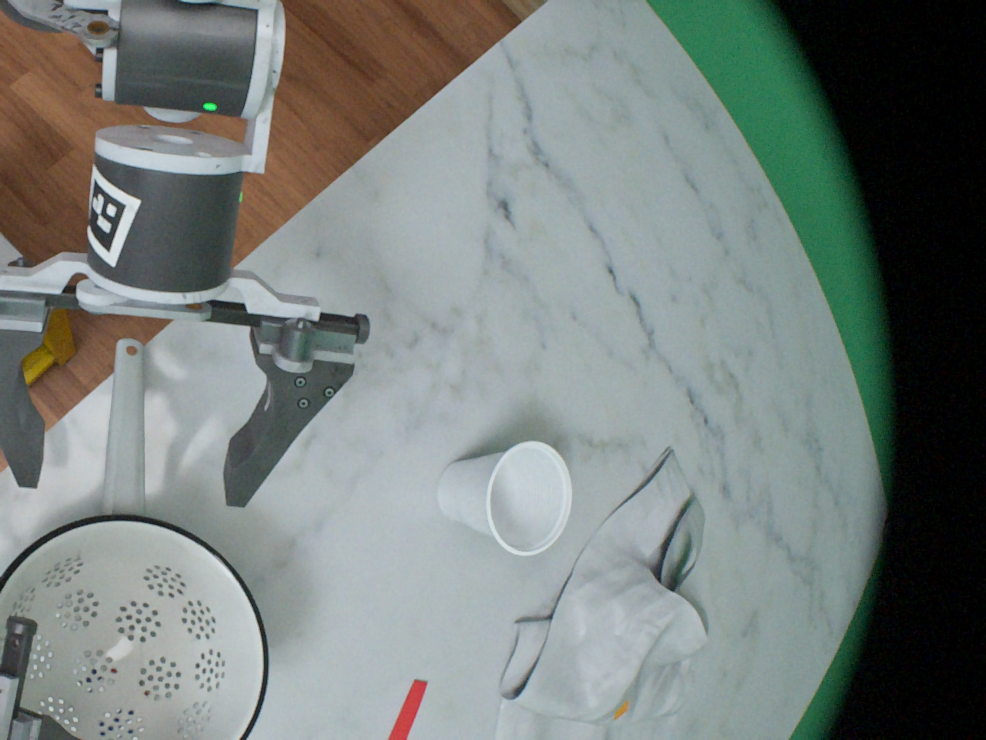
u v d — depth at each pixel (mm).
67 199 1258
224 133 1264
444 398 493
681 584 444
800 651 486
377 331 495
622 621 446
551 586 489
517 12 1270
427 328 495
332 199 498
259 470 322
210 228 254
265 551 489
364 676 486
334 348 290
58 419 1245
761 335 498
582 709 451
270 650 487
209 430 492
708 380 496
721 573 489
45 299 292
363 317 290
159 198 245
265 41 212
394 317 495
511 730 477
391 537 490
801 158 432
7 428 318
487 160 500
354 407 493
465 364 494
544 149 501
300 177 1262
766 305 499
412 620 488
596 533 489
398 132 500
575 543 490
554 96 504
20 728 282
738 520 491
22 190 1258
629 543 487
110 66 223
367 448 492
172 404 492
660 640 439
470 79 503
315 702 486
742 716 484
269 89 233
